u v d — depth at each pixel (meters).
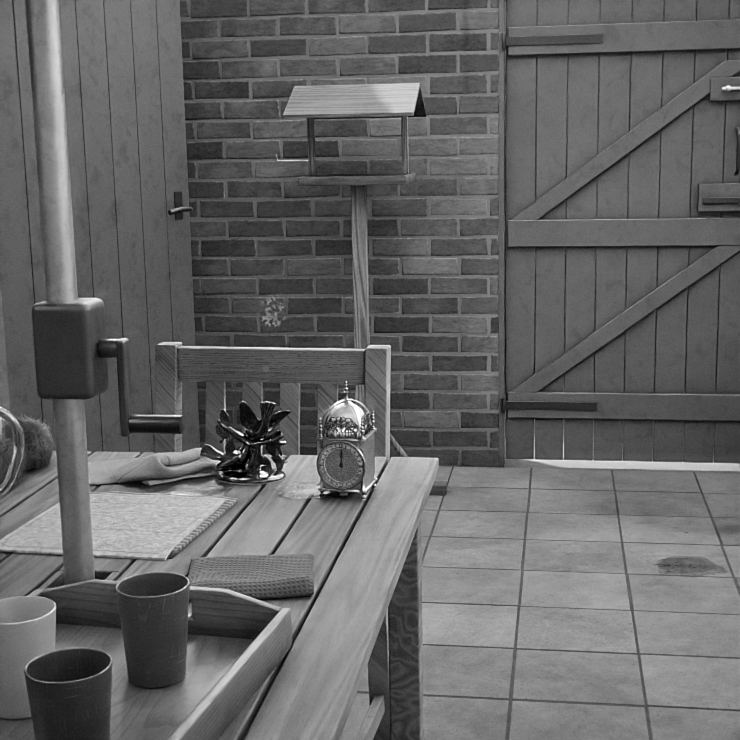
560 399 4.890
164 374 2.586
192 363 2.582
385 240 4.876
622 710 2.889
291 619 1.402
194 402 4.506
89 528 1.620
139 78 4.118
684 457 4.882
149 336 4.256
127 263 4.130
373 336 4.954
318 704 1.266
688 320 4.784
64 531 1.612
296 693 1.292
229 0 4.794
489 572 3.793
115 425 4.135
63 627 1.454
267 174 4.896
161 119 4.236
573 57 4.669
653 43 4.601
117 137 4.043
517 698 2.955
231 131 4.887
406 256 4.879
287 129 4.852
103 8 3.946
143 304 4.217
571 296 4.831
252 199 4.925
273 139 4.870
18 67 3.649
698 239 4.705
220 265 4.989
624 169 4.716
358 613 1.502
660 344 4.816
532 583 3.698
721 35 4.562
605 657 3.174
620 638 3.289
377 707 2.543
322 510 1.913
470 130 4.755
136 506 1.914
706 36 4.570
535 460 5.074
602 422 4.903
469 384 4.933
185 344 4.435
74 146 3.873
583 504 4.465
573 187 4.737
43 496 2.018
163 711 1.237
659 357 4.825
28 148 3.704
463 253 4.842
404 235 4.864
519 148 4.757
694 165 4.677
